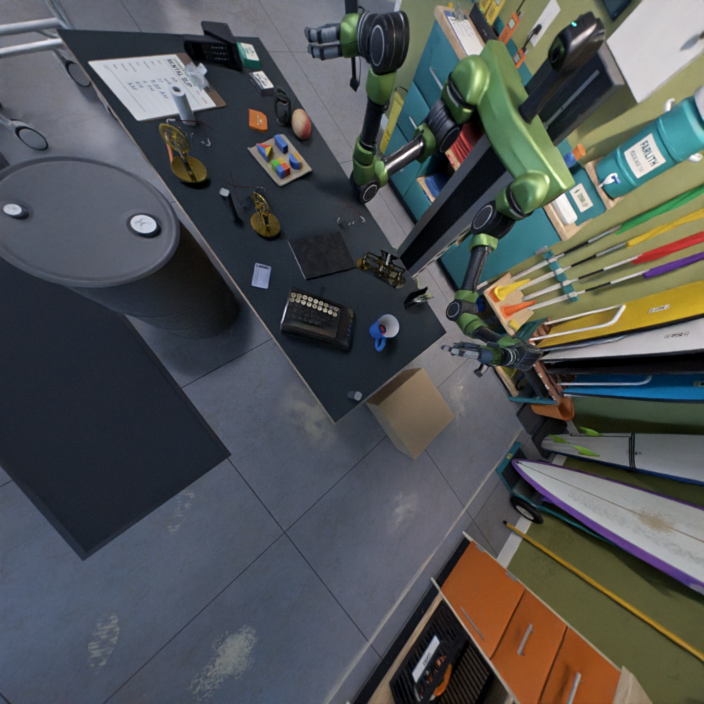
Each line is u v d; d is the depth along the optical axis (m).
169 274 0.694
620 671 0.858
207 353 1.257
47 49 1.005
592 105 0.556
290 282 0.695
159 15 1.472
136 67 0.630
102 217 0.603
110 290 0.625
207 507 1.146
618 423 1.899
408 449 1.336
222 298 1.064
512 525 1.854
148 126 0.620
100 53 0.606
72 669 0.904
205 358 1.250
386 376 0.764
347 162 1.845
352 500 1.416
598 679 0.861
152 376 1.148
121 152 1.265
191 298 0.840
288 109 0.756
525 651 1.018
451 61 1.167
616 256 1.358
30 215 0.553
